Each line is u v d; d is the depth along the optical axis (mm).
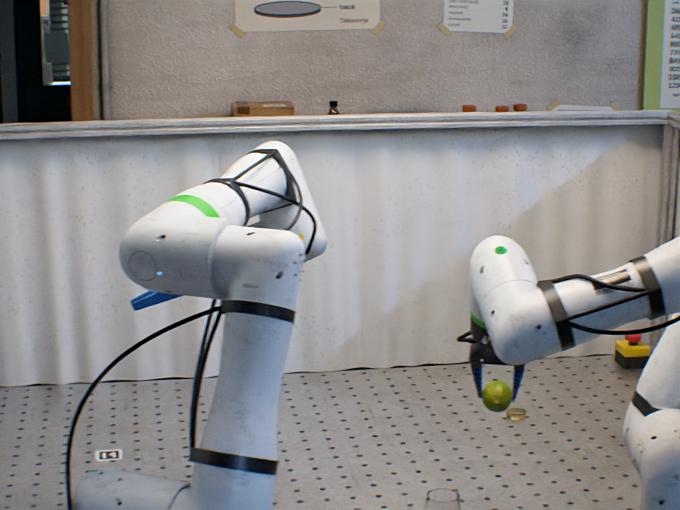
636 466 2121
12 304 2968
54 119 8452
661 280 1933
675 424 2089
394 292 3135
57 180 2921
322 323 3113
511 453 2649
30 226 2940
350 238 3083
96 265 2988
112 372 3064
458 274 3151
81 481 1886
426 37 3686
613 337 3262
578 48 3768
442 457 2630
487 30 3709
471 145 3080
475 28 3702
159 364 3076
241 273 1867
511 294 1983
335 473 2550
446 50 3705
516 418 2829
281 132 2986
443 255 3134
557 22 3738
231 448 1809
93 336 3023
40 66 8352
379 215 3073
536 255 3182
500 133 3080
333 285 3093
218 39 3590
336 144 3014
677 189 3174
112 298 3018
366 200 3067
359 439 2723
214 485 1800
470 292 2103
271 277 1855
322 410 2887
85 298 2997
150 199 2973
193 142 2951
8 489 2450
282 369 1873
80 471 2542
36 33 8286
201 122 2907
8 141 2879
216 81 3618
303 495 2448
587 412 2882
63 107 8435
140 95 3592
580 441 2710
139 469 2566
